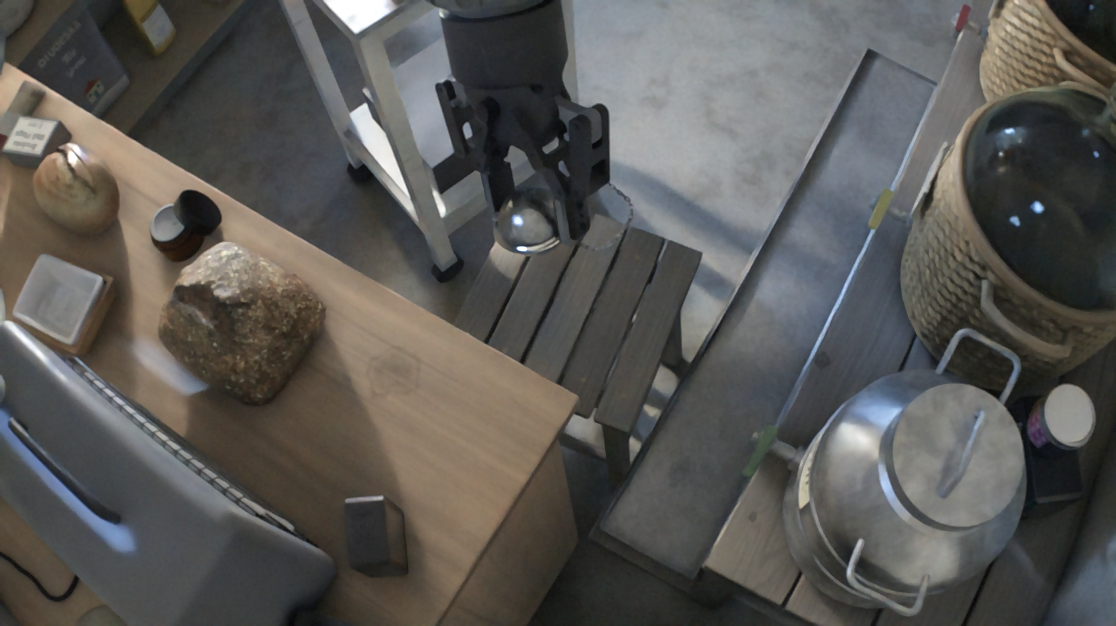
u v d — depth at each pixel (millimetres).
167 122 2121
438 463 843
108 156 1012
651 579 1638
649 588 1631
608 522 1388
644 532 1379
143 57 2067
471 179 1737
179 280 859
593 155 537
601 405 1307
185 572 542
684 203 1943
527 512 1032
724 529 1061
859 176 1608
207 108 2128
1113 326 874
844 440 861
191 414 874
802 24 2133
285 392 879
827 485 859
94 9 2071
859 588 779
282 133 2078
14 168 1022
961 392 801
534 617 1620
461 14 501
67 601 797
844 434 865
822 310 1508
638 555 1369
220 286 829
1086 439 908
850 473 840
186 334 826
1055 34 1028
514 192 608
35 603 795
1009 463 770
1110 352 1114
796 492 986
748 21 2141
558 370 1331
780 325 1501
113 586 537
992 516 752
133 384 890
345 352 892
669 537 1373
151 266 945
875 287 1173
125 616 531
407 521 823
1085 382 1100
